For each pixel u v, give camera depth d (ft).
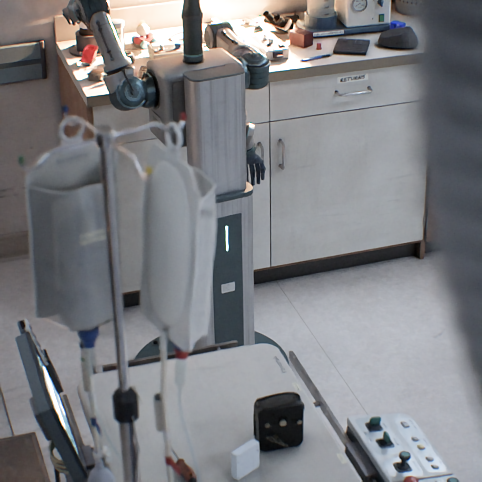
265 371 9.645
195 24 12.178
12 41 15.236
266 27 15.671
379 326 14.993
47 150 16.059
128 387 5.793
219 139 12.197
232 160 12.367
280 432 8.713
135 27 15.590
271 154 14.892
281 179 15.093
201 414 9.171
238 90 12.045
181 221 5.430
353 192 15.502
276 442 8.665
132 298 15.441
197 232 5.378
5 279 16.108
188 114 12.087
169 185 5.451
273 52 14.752
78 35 14.867
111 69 12.208
